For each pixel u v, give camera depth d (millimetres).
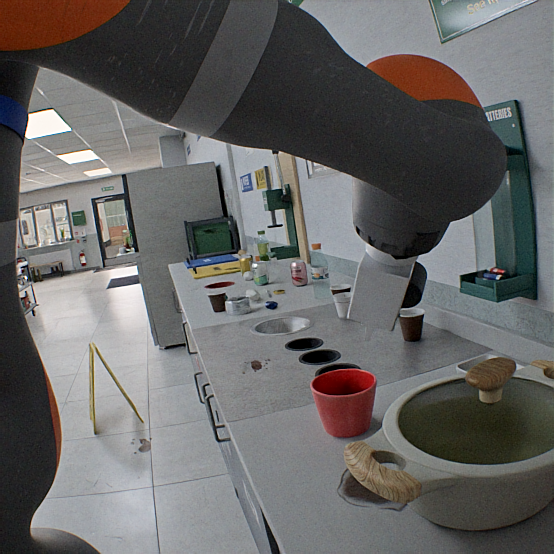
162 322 4098
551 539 345
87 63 231
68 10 194
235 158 3335
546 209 724
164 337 4122
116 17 212
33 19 188
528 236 774
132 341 4556
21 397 320
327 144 300
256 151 2699
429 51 928
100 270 11610
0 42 196
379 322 498
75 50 219
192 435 2455
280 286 1981
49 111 3893
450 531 414
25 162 6571
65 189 11513
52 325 5705
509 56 694
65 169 8532
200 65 255
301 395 871
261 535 1012
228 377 1015
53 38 205
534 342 789
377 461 439
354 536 443
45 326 5689
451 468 377
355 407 657
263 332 1425
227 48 252
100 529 1590
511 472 345
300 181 2048
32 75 300
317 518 490
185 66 253
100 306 6645
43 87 3158
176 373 3505
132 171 11566
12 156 282
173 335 4141
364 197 410
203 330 1435
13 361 307
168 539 1530
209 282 2315
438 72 336
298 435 714
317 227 1959
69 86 3338
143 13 219
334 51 273
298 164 2024
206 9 238
